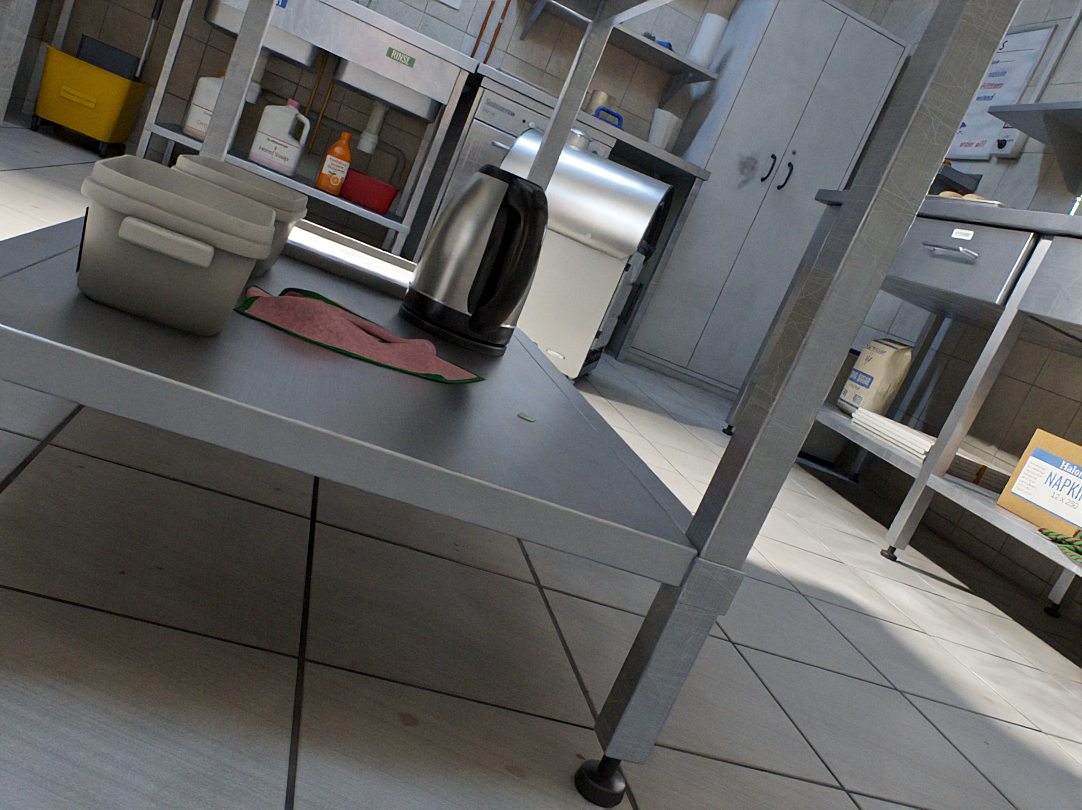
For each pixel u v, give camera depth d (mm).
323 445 607
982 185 3319
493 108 3508
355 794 639
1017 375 2867
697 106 4223
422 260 1156
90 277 660
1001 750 1258
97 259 654
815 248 2954
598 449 896
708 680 1077
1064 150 2838
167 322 683
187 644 725
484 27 3982
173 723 632
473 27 4004
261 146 3467
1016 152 3183
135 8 3708
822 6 3853
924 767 1094
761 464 682
